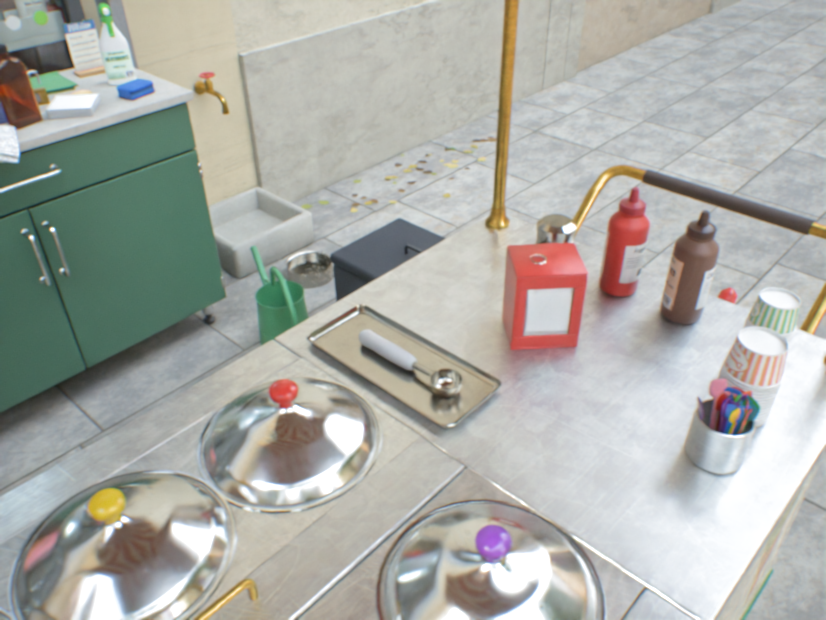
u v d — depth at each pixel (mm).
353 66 3514
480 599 749
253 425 958
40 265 2066
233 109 3142
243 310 2836
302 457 929
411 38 3732
